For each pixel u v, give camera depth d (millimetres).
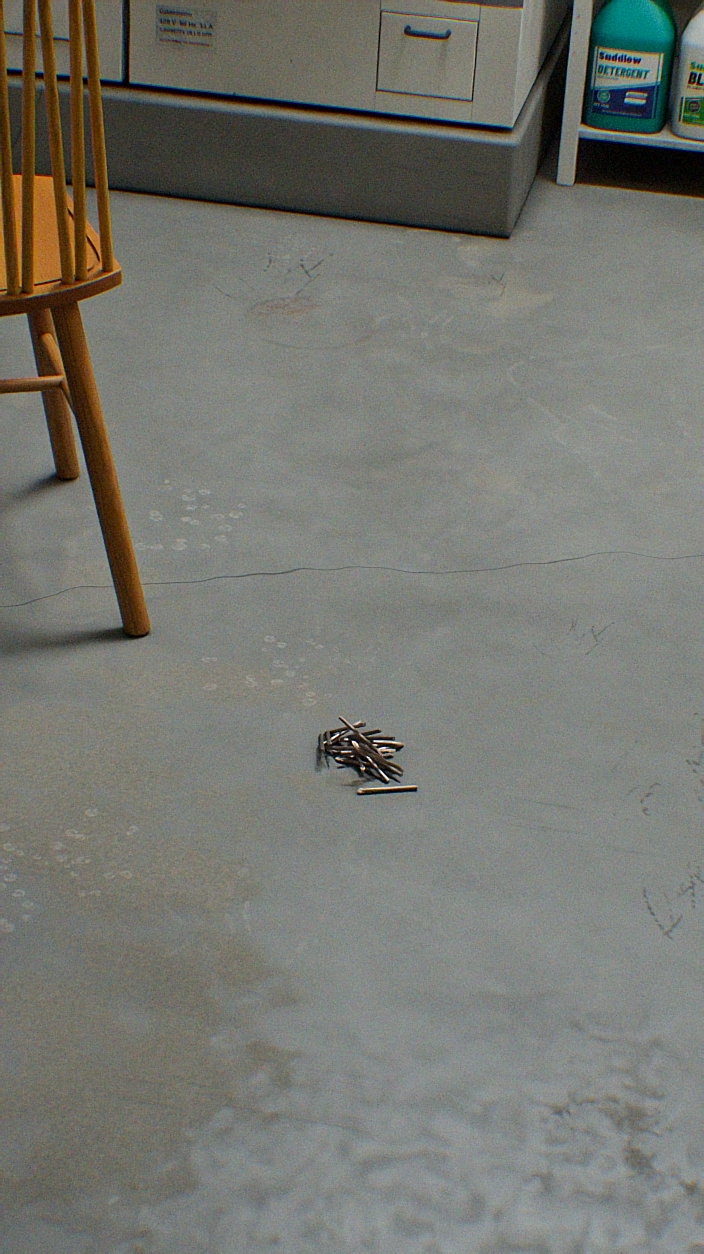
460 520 3312
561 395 3683
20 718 2825
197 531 3245
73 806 2676
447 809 2709
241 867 2595
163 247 4120
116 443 3462
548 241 4238
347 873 2595
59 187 2698
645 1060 2356
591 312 3971
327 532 3262
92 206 4269
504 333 3877
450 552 3232
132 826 2649
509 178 4177
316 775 2755
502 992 2435
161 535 3230
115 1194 2160
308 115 4206
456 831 2673
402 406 3620
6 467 3379
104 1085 2284
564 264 4148
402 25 4114
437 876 2599
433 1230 2142
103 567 3147
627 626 3085
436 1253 2118
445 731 2849
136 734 2809
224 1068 2313
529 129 4273
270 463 3433
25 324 3809
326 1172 2198
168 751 2781
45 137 4317
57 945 2463
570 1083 2321
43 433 3478
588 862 2636
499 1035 2377
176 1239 2116
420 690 2925
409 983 2439
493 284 4053
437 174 4200
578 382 3728
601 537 3291
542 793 2747
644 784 2774
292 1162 2207
